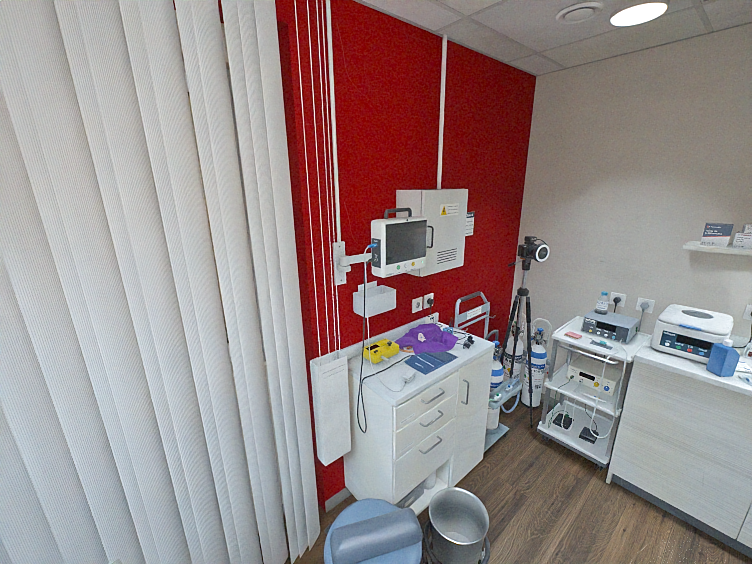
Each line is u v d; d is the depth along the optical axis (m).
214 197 1.014
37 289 0.807
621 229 2.080
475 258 2.264
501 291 2.607
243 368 1.199
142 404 1.020
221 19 1.130
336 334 1.609
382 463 1.517
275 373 1.289
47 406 0.878
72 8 0.745
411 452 1.505
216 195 1.019
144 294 0.944
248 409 1.245
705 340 1.582
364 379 1.494
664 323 1.693
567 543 1.658
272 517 1.428
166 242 0.989
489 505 1.858
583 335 2.067
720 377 1.506
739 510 1.534
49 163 0.768
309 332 1.531
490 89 1.980
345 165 1.440
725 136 1.672
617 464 1.902
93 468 0.960
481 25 1.527
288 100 1.266
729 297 1.774
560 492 1.930
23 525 0.886
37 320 0.813
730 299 1.772
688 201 1.822
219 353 1.138
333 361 1.419
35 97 0.734
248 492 1.350
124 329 0.950
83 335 0.876
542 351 2.506
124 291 0.945
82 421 0.922
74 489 0.955
